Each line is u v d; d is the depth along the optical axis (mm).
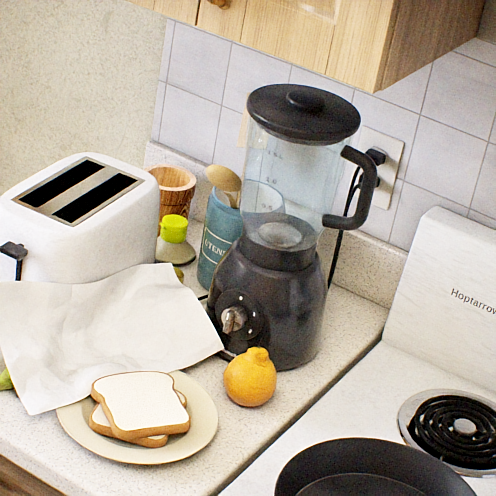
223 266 1593
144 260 1660
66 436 1428
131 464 1405
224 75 1820
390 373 1663
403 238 1754
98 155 1681
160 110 1913
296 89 1531
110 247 1551
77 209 1575
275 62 1762
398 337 1713
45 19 1987
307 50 1354
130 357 1555
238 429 1496
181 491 1378
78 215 1583
